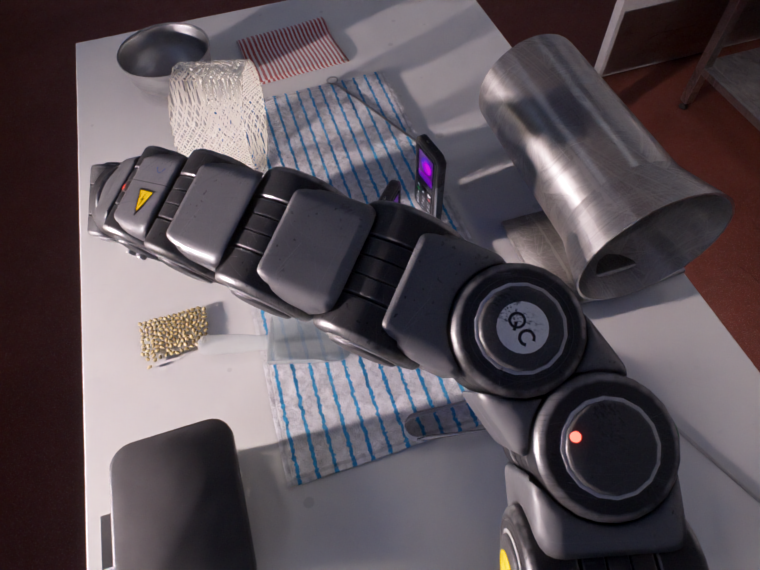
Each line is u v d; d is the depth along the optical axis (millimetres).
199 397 679
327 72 1021
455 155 892
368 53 1048
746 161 2086
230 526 527
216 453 566
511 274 225
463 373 232
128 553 517
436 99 969
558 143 676
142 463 563
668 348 694
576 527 211
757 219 1934
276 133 929
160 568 509
